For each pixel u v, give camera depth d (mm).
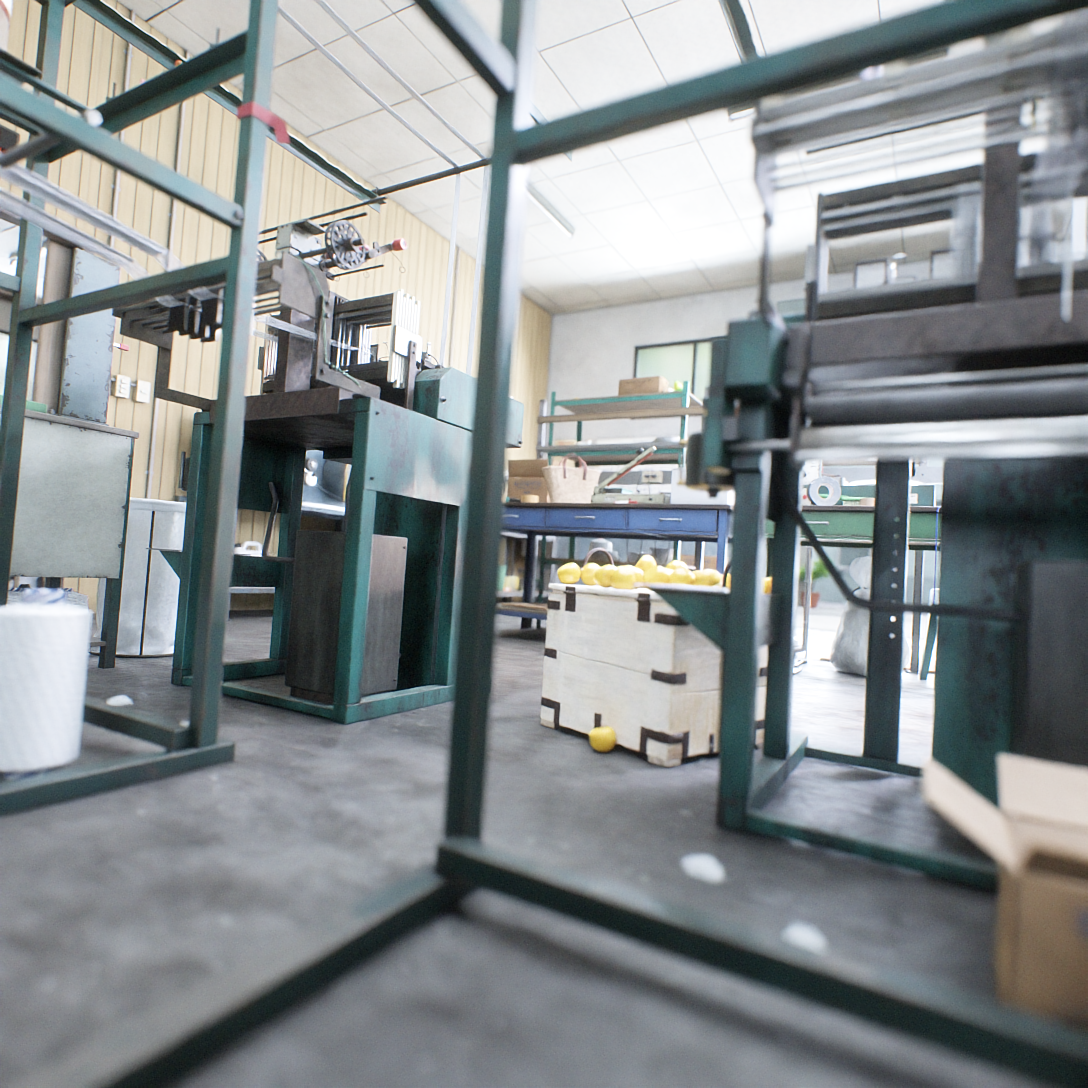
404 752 1531
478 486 912
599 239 6412
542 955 765
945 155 948
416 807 1196
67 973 679
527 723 1892
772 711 1504
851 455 1056
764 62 762
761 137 985
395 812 1166
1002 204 1055
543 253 6772
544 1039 629
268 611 4811
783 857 1082
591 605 1766
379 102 2361
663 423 7585
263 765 1374
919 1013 594
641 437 7688
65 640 1218
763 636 1362
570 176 5413
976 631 1379
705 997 708
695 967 761
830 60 727
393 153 5257
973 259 1242
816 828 1136
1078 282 1132
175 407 4335
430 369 2103
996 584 1368
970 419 1007
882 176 5144
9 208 1463
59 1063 510
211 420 2099
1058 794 832
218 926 781
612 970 745
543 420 4863
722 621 1243
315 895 866
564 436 8194
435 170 5451
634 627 1647
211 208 1308
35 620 1186
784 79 755
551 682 1865
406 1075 574
